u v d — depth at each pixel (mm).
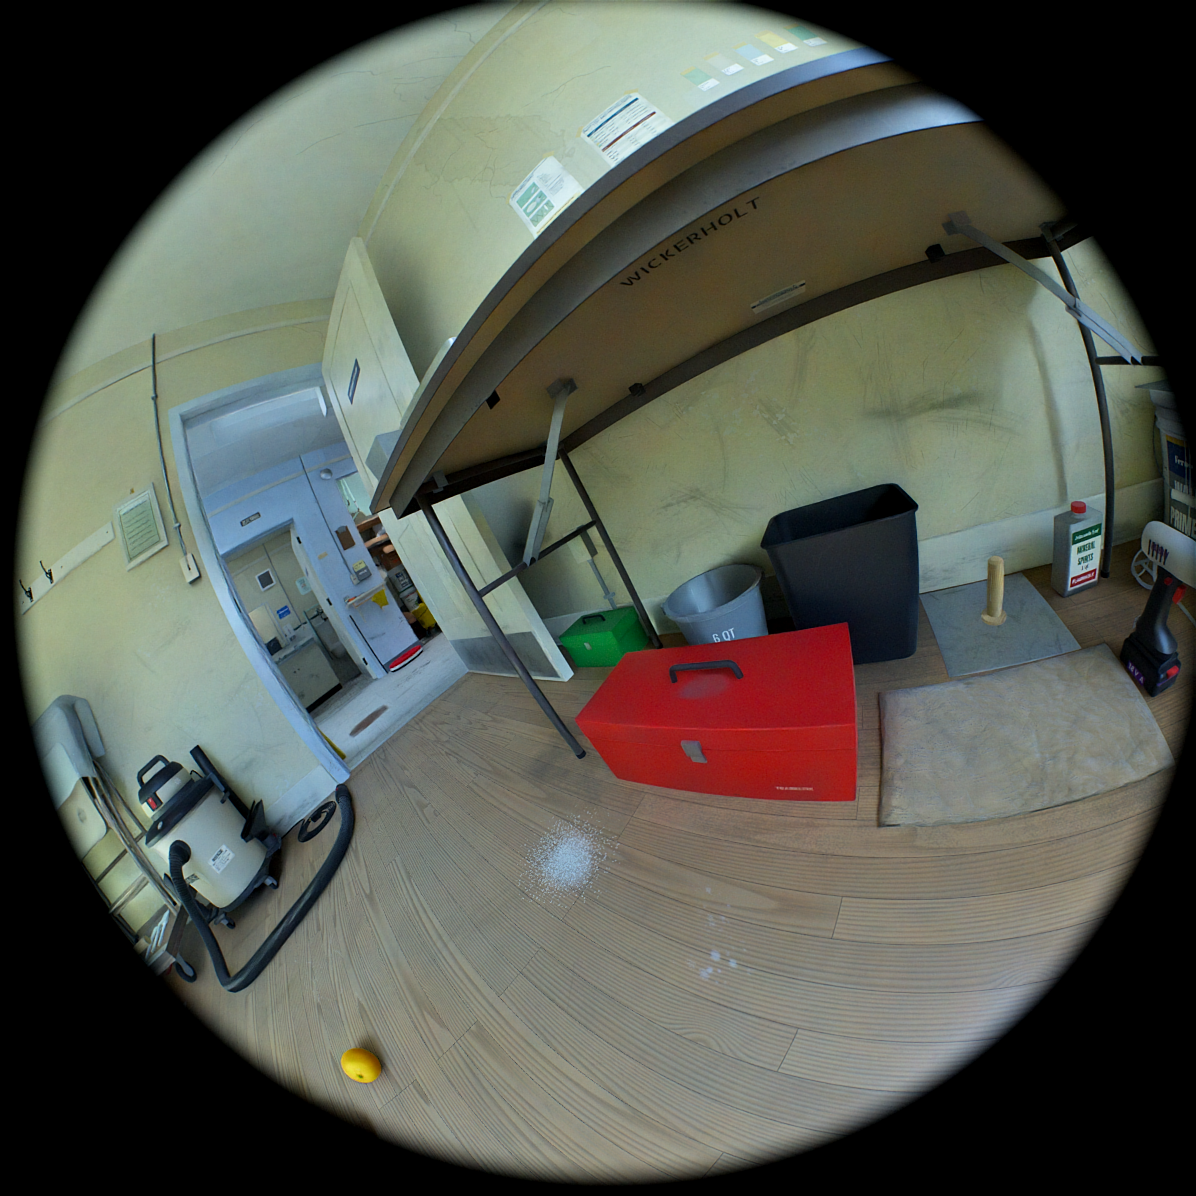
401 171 581
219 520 1885
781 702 385
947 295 285
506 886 450
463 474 646
